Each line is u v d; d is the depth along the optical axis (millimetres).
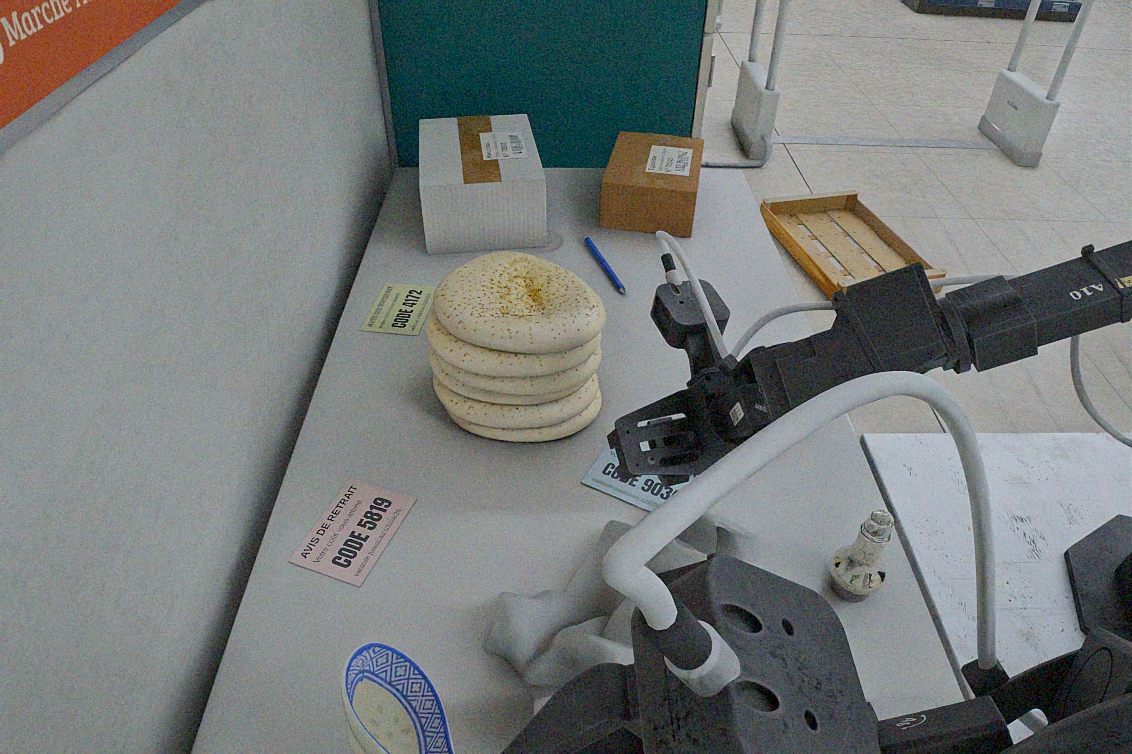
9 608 358
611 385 796
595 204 1100
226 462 619
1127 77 4285
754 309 904
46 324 390
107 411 447
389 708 319
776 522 659
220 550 606
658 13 1096
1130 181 3175
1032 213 2916
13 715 358
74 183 412
